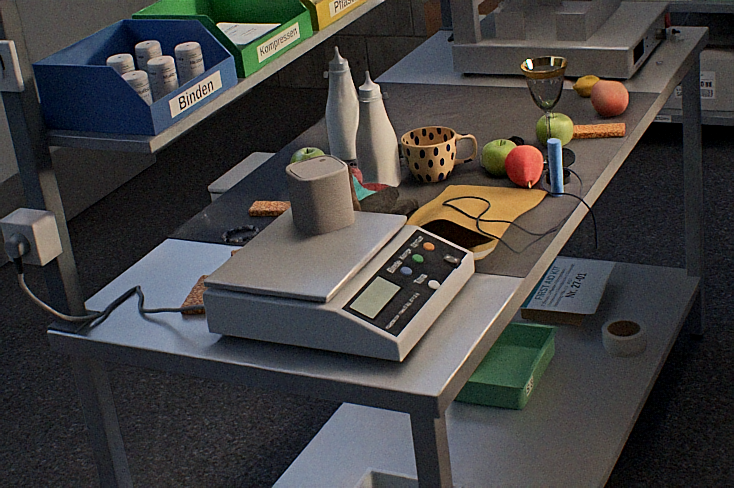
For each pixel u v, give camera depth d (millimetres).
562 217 2256
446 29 3448
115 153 5057
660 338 3139
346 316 1862
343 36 5807
